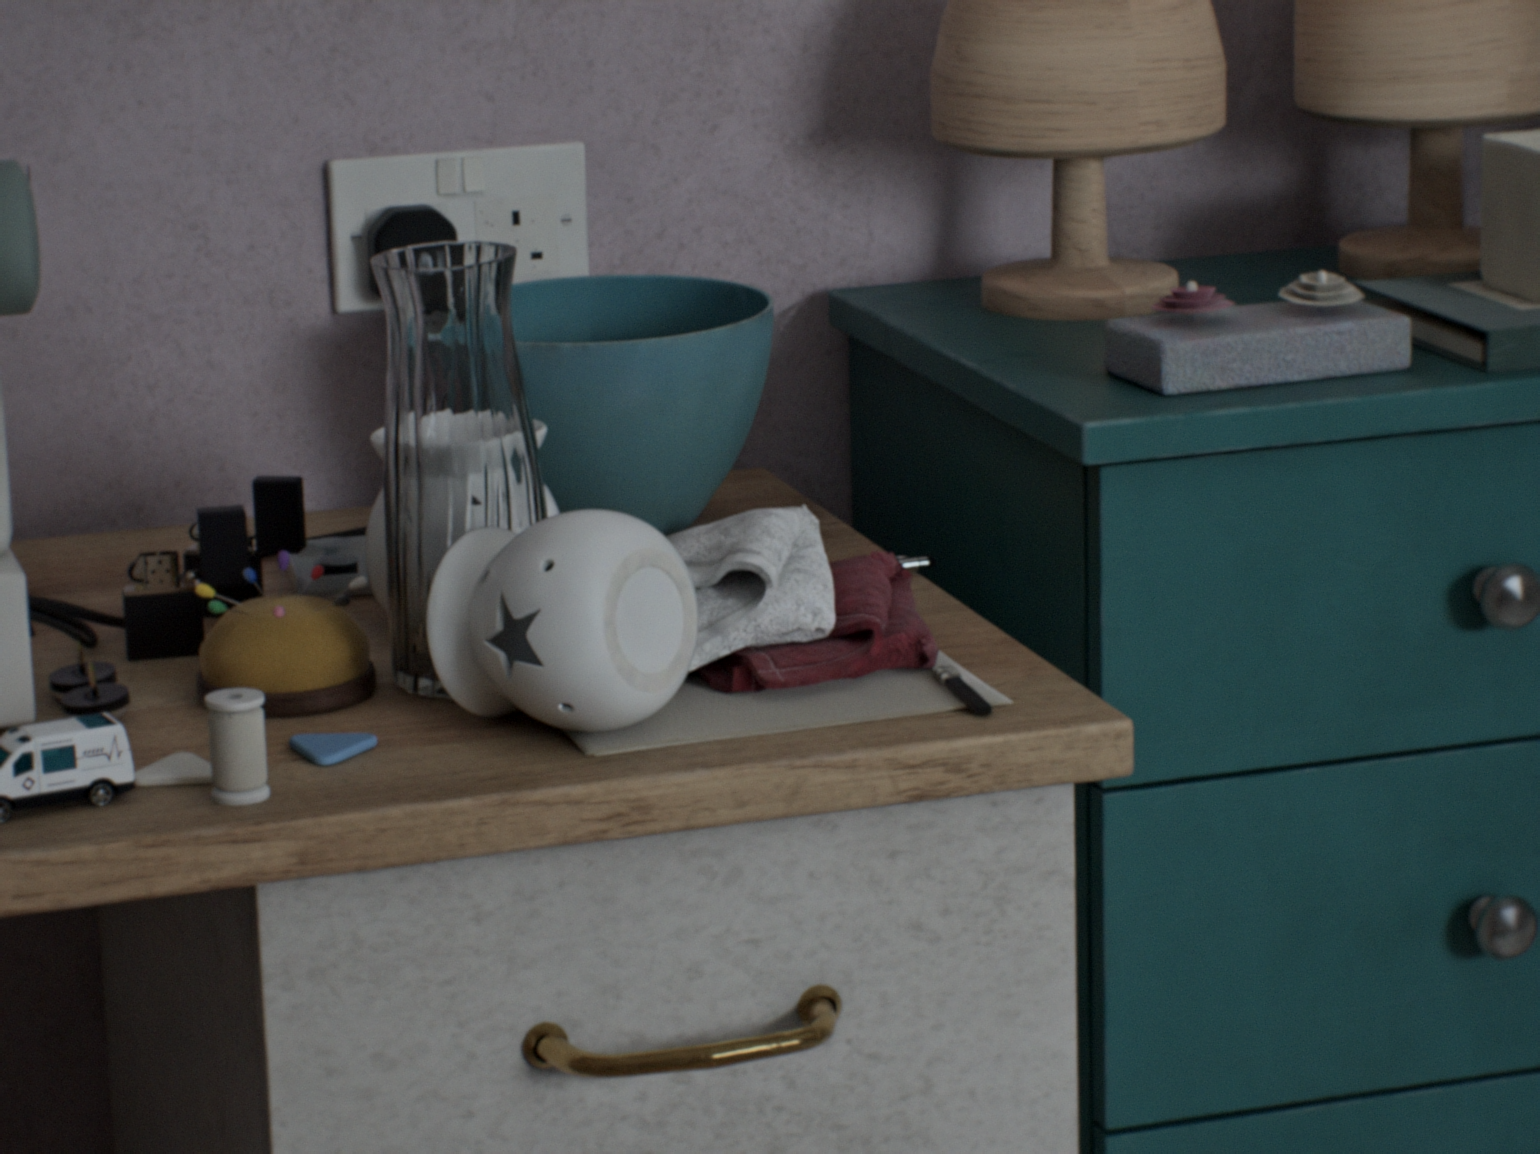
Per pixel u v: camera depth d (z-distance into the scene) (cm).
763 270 233.9
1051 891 186.7
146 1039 213.3
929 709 185.2
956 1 221.1
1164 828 204.8
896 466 228.3
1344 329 204.8
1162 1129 208.7
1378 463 203.7
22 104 219.3
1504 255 213.4
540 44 227.0
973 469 216.2
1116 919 205.1
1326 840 207.7
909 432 225.6
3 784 173.1
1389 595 205.6
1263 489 202.2
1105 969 205.6
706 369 211.7
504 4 225.9
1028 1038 188.1
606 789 176.7
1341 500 203.6
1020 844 185.7
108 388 224.1
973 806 184.6
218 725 174.2
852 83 233.0
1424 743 208.1
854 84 233.0
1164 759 203.9
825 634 189.3
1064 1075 189.1
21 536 224.5
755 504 225.4
